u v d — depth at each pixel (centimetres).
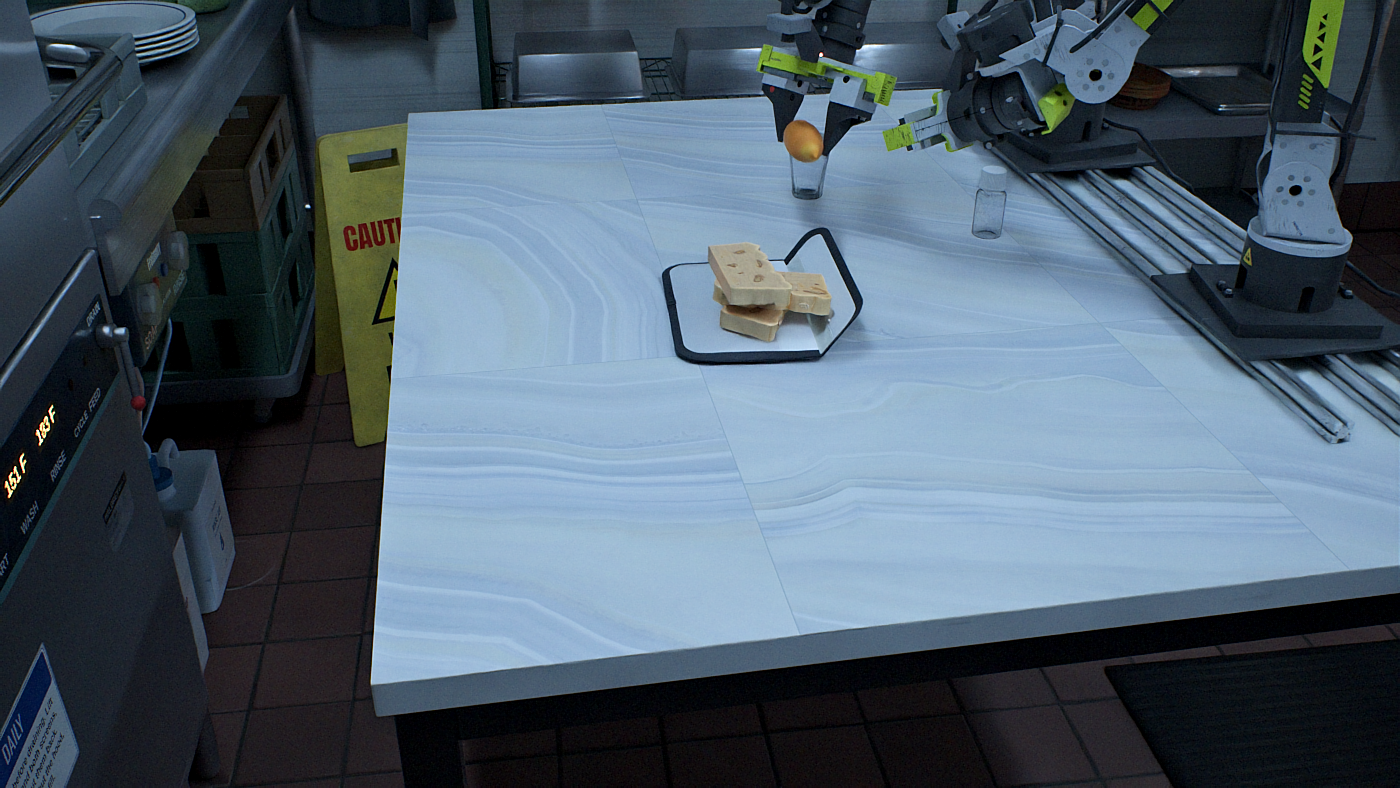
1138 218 151.7
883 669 91.4
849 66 139.4
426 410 112.8
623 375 118.7
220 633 210.7
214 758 181.7
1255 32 332.8
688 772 184.8
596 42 283.9
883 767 186.1
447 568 92.9
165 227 169.4
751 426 110.9
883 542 96.2
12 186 96.8
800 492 102.0
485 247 144.8
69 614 122.0
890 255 143.8
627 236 148.0
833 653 88.3
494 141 177.6
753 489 102.3
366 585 222.2
